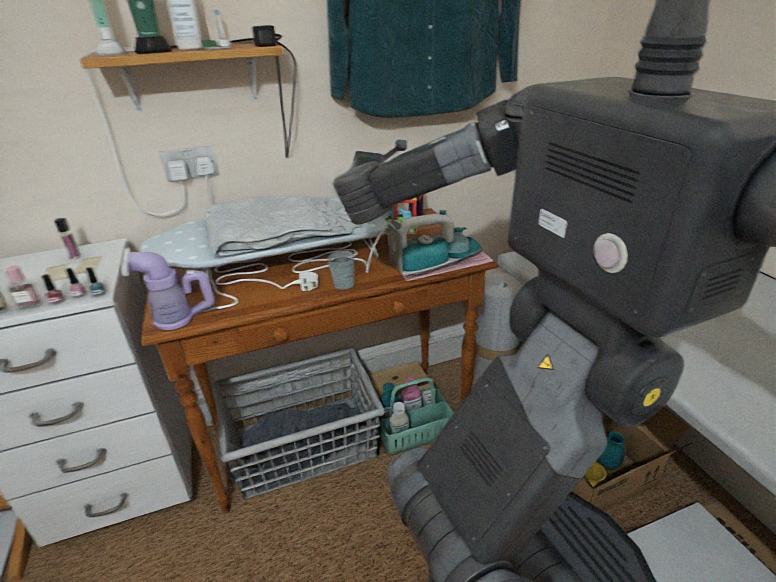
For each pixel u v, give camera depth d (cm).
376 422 166.5
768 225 46.4
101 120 128.2
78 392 120.4
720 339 106.8
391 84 140.8
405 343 203.3
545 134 62.5
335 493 160.1
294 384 191.8
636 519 149.1
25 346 110.4
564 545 117.3
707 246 50.0
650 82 54.3
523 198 69.4
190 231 136.5
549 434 70.0
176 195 143.9
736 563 133.1
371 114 141.3
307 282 126.7
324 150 152.9
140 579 138.2
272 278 134.1
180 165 135.9
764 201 46.1
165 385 149.9
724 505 152.1
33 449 123.7
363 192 86.8
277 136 145.8
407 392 175.8
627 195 53.3
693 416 89.4
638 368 61.9
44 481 129.4
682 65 52.4
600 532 119.7
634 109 50.9
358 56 134.2
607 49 167.3
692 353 103.1
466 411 82.4
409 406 178.6
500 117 76.4
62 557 144.4
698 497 154.8
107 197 137.7
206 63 130.3
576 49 166.3
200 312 120.7
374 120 153.8
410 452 90.9
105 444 130.5
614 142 53.2
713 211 47.5
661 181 49.1
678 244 49.4
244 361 180.9
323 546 144.8
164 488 145.2
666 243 50.4
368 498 158.1
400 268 130.3
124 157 134.3
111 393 123.7
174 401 158.5
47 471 128.3
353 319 132.0
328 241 129.6
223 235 122.1
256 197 144.8
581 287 63.2
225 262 122.4
